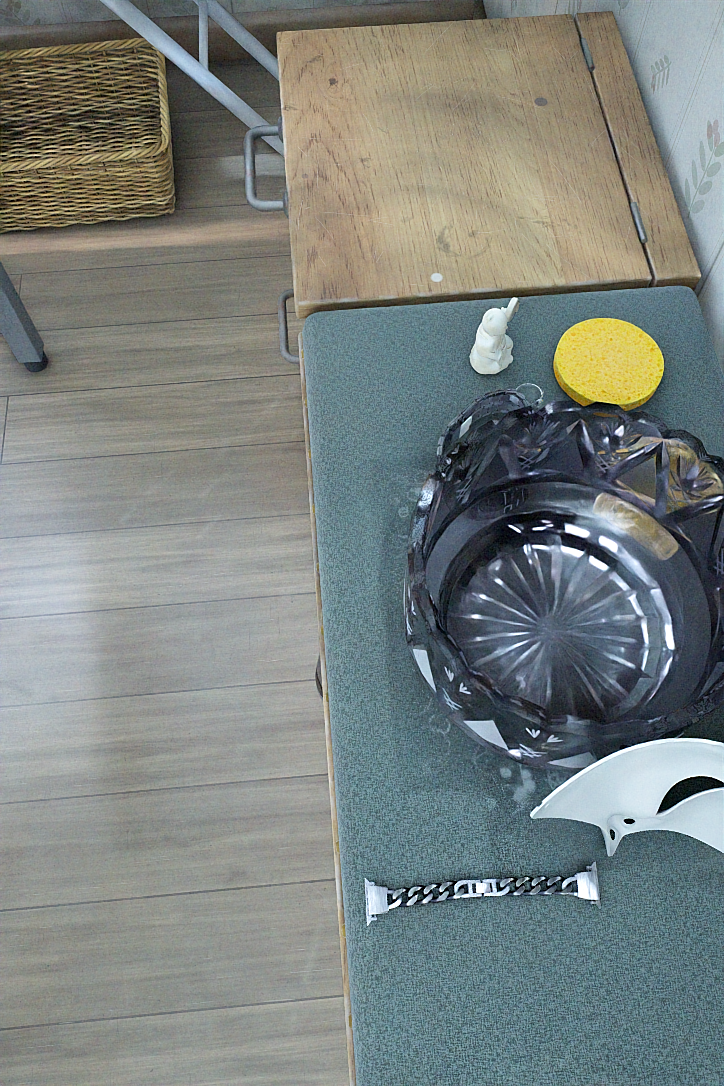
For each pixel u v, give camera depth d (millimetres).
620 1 820
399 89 755
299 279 662
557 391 611
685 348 627
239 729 963
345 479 581
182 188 1325
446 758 500
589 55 767
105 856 905
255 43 1260
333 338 632
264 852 906
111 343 1197
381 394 611
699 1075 432
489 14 1368
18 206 1237
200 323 1211
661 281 664
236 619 1019
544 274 663
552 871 473
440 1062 434
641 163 714
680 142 715
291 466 1109
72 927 876
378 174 710
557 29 789
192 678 988
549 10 1048
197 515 1079
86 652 1003
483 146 724
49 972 858
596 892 463
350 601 543
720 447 590
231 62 1451
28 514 1081
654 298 647
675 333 633
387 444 593
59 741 958
